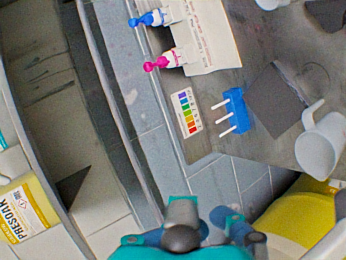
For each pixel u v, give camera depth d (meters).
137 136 0.735
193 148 0.809
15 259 0.539
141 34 0.703
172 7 0.588
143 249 0.082
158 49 0.711
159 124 0.769
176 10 0.595
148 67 0.588
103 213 0.693
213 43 0.627
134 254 0.079
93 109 0.655
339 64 0.376
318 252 0.056
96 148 0.669
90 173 0.665
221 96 0.704
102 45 0.647
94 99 0.654
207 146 0.838
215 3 0.553
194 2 0.604
